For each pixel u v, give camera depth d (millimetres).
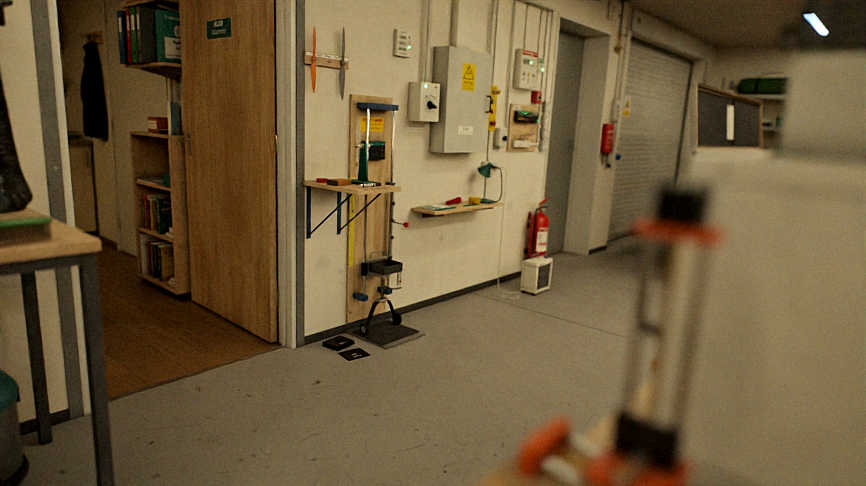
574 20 4533
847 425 562
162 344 2912
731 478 643
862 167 528
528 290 4118
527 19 4017
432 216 3466
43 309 2039
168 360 2730
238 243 3088
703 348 644
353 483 1884
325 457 2019
